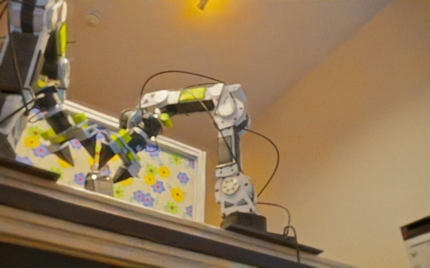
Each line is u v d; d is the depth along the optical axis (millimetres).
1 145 630
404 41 2136
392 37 2222
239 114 1020
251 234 727
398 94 2045
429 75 1924
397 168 1893
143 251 610
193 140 3442
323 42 2574
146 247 608
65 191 589
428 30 2025
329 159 2307
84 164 1607
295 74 2802
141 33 2544
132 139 1115
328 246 2084
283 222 2456
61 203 563
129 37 2572
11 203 527
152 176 1756
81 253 572
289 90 2915
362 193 2018
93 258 582
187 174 1870
